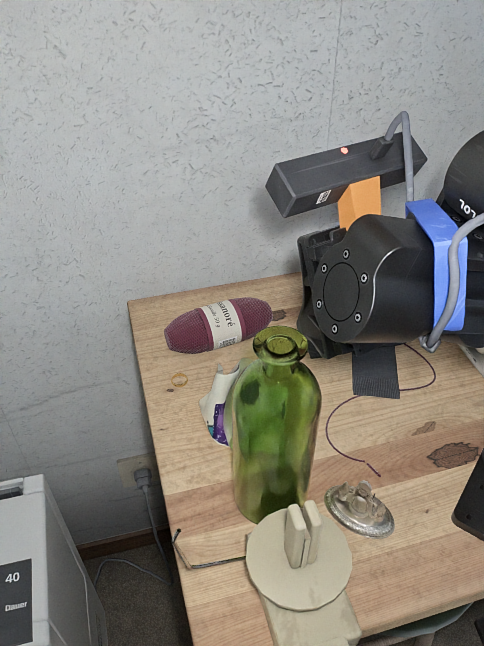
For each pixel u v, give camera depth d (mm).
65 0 561
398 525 545
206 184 744
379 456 605
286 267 875
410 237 298
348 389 676
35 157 659
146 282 823
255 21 624
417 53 700
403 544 530
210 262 830
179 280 836
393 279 297
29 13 560
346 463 598
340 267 316
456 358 715
